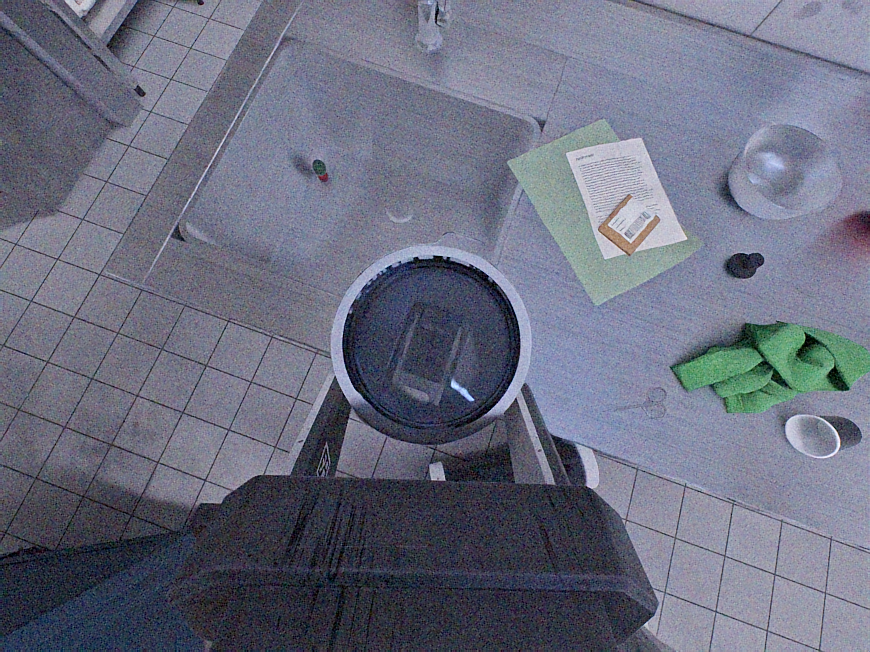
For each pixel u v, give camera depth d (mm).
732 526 1342
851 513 504
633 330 548
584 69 646
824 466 516
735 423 524
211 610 80
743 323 557
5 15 1131
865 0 471
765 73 570
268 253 798
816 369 475
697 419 523
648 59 609
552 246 572
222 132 593
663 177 605
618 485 1357
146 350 1397
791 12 506
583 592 75
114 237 1488
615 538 86
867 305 570
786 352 485
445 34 651
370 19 652
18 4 1146
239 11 1749
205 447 1332
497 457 1247
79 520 1267
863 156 629
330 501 85
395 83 642
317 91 727
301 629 66
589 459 1181
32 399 1345
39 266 1451
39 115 1341
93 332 1404
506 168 749
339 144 868
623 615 84
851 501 507
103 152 1566
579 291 558
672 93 642
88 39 1363
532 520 85
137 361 1388
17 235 1474
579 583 75
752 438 521
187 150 584
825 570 1322
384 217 848
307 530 79
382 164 876
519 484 93
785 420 528
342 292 544
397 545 78
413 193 864
